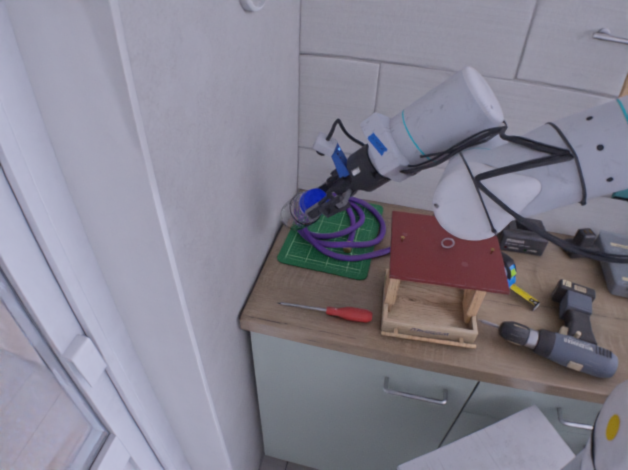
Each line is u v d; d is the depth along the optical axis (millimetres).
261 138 840
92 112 431
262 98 800
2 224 446
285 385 1049
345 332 862
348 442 1173
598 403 774
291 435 1238
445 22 871
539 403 845
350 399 1014
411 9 872
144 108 435
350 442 1170
